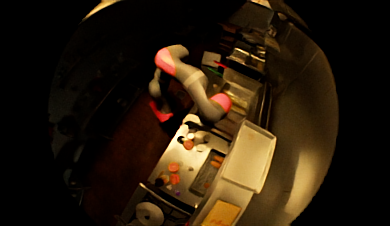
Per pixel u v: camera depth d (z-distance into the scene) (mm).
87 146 1701
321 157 191
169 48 476
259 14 2610
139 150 1824
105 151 1758
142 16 1510
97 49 1155
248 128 522
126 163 1694
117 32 1307
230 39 2870
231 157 459
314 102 336
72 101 1098
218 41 3616
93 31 859
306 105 407
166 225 789
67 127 1022
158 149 1849
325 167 144
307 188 184
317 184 142
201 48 3293
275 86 984
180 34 1961
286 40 851
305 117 393
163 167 923
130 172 1624
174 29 2297
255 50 1896
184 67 483
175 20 2416
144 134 1967
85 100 1279
